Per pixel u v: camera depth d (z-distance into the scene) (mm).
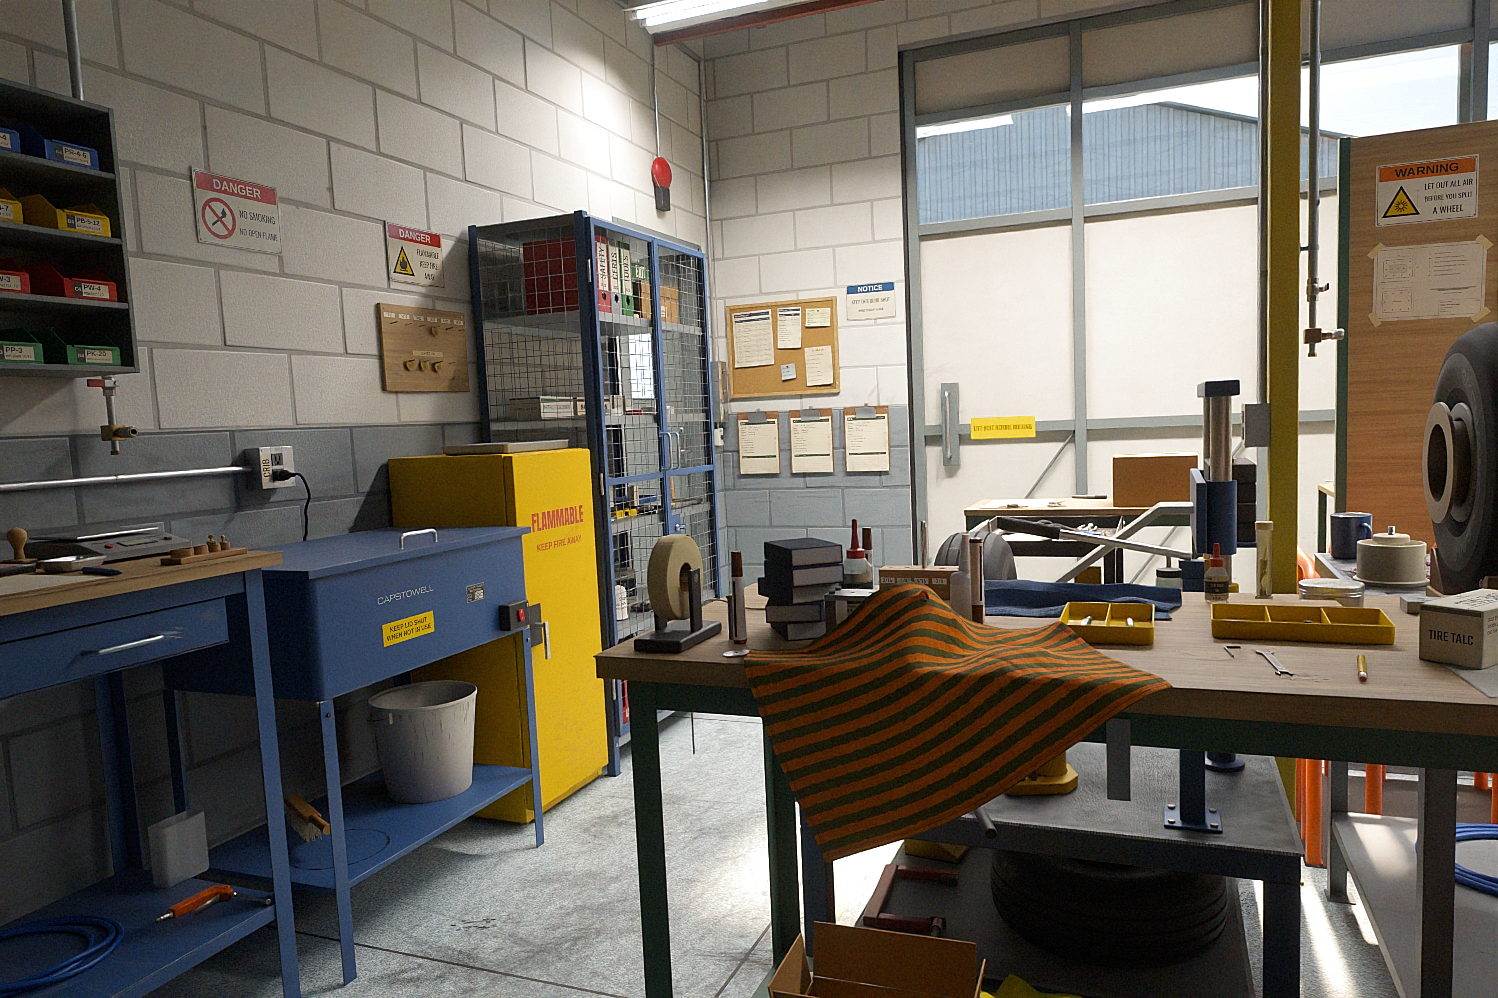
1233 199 4301
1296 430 2326
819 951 1500
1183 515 3249
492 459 2843
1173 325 4476
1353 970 2034
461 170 3333
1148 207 4429
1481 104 3942
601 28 4177
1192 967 1833
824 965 1496
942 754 1099
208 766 2436
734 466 5296
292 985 2031
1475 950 1728
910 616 1167
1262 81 2297
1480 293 2903
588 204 4076
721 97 5108
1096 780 1918
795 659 1184
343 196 2848
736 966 2153
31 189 2054
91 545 1904
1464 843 2136
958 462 4860
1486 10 3905
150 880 2131
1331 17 4132
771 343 5130
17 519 2032
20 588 1579
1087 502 3557
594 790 3232
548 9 3813
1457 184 2895
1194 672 1058
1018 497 4810
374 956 2262
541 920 2393
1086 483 4648
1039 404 4728
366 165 2932
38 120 2043
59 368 1925
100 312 2087
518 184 3628
